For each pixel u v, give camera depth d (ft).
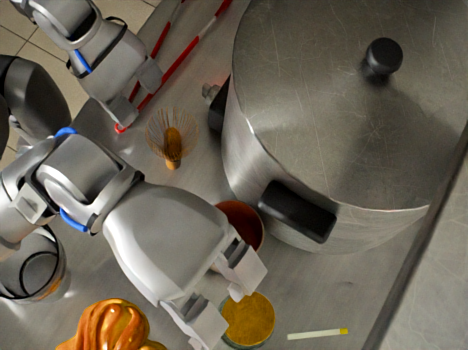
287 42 2.012
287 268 2.616
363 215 1.968
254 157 2.073
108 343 2.321
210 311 1.525
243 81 1.976
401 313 0.743
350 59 2.003
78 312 2.489
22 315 2.465
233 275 1.593
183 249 1.477
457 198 0.796
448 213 0.788
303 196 1.992
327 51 2.008
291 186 1.985
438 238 0.776
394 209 1.885
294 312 2.560
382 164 1.908
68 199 1.494
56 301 2.495
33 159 1.609
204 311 1.510
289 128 1.927
